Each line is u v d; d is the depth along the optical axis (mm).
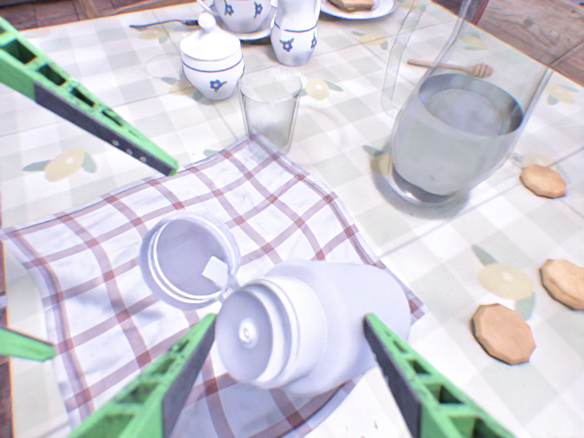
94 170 371
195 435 230
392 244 332
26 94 130
